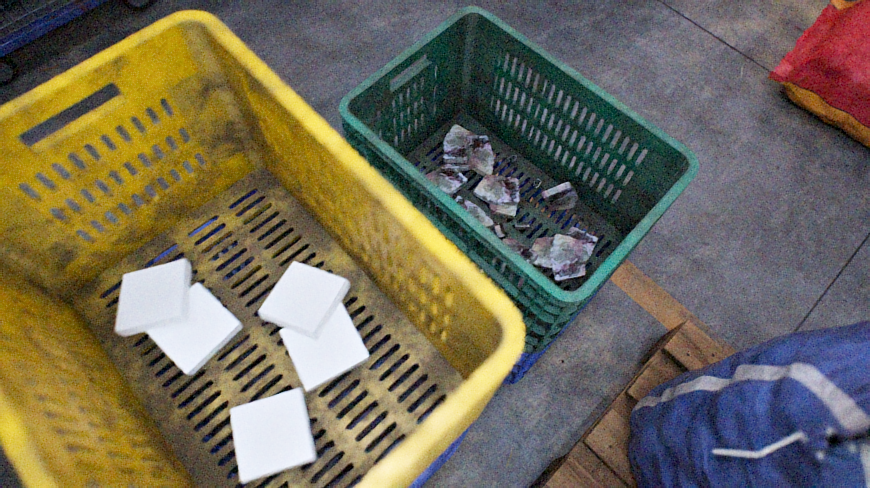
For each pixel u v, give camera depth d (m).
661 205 0.855
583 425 1.295
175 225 0.817
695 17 1.888
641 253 1.493
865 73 1.514
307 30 1.827
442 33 1.010
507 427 1.290
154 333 0.726
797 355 0.685
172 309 0.715
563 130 1.079
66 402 0.512
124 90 0.607
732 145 1.656
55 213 1.512
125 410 0.638
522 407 1.311
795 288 1.457
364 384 0.721
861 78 1.518
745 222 1.541
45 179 1.558
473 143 1.204
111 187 0.688
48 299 0.682
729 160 1.632
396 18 1.858
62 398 0.511
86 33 1.802
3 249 0.634
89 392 0.579
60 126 1.639
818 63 1.565
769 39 1.849
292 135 0.604
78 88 0.568
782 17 1.896
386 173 0.980
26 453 0.406
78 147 0.616
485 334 0.521
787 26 1.877
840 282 1.467
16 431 0.412
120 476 0.499
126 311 0.726
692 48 1.825
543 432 1.287
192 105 0.688
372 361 0.735
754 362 0.740
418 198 0.949
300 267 0.767
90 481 0.447
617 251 0.819
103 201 0.694
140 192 0.727
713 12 1.900
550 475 1.134
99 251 0.749
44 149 0.591
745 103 1.727
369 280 0.785
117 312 0.768
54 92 0.553
